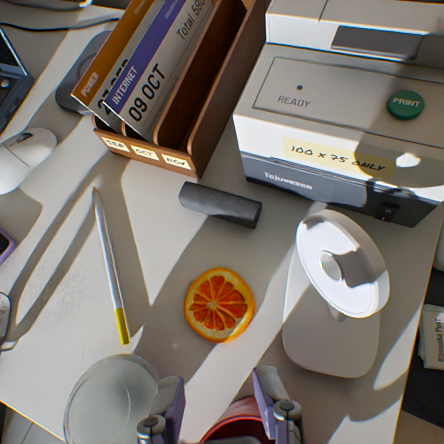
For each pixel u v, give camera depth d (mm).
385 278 177
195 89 402
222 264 355
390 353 298
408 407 448
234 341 325
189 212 384
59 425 327
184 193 363
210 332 326
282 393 148
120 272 372
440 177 242
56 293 377
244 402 267
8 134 479
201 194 358
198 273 356
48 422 329
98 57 368
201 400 312
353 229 181
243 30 375
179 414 152
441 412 440
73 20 545
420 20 239
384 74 259
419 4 245
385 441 277
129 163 424
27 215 423
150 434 130
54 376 344
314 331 285
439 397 446
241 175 389
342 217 189
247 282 343
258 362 315
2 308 378
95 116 379
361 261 175
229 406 301
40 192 432
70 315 365
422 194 269
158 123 357
